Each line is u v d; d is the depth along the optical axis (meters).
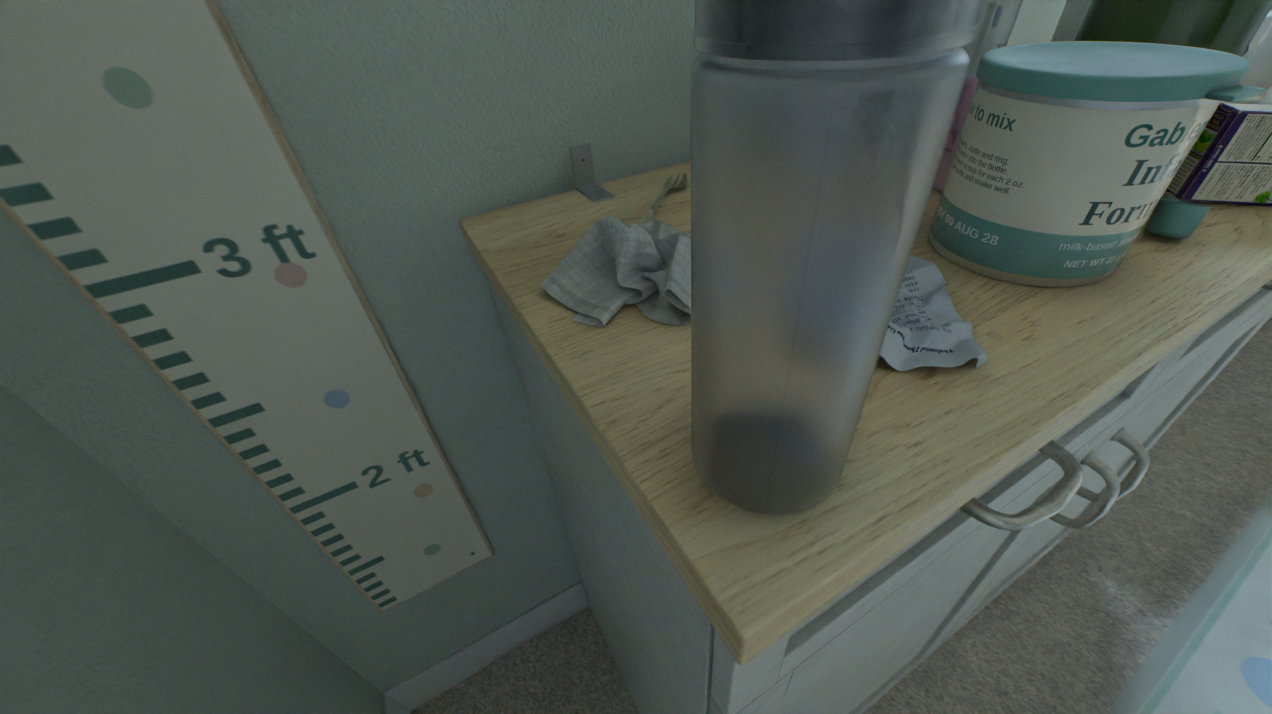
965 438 0.239
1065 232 0.310
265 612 0.625
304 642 0.688
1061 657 0.938
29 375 0.402
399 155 0.451
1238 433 1.320
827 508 0.214
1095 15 0.407
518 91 0.472
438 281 0.531
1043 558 1.088
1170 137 0.271
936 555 0.370
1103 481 0.859
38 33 0.307
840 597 0.316
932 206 0.448
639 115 0.546
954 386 0.267
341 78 0.401
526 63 0.463
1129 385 0.438
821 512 0.212
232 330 0.447
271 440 0.519
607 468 0.339
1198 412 1.384
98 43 0.321
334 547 0.636
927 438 0.240
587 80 0.499
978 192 0.333
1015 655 0.946
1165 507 1.166
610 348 0.311
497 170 0.501
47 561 0.373
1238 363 1.526
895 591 0.365
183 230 0.392
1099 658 0.934
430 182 0.476
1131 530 1.127
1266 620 0.960
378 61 0.407
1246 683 0.883
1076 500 0.792
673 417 0.261
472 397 0.635
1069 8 0.629
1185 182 0.417
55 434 0.425
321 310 0.476
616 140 0.548
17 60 0.308
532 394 0.569
